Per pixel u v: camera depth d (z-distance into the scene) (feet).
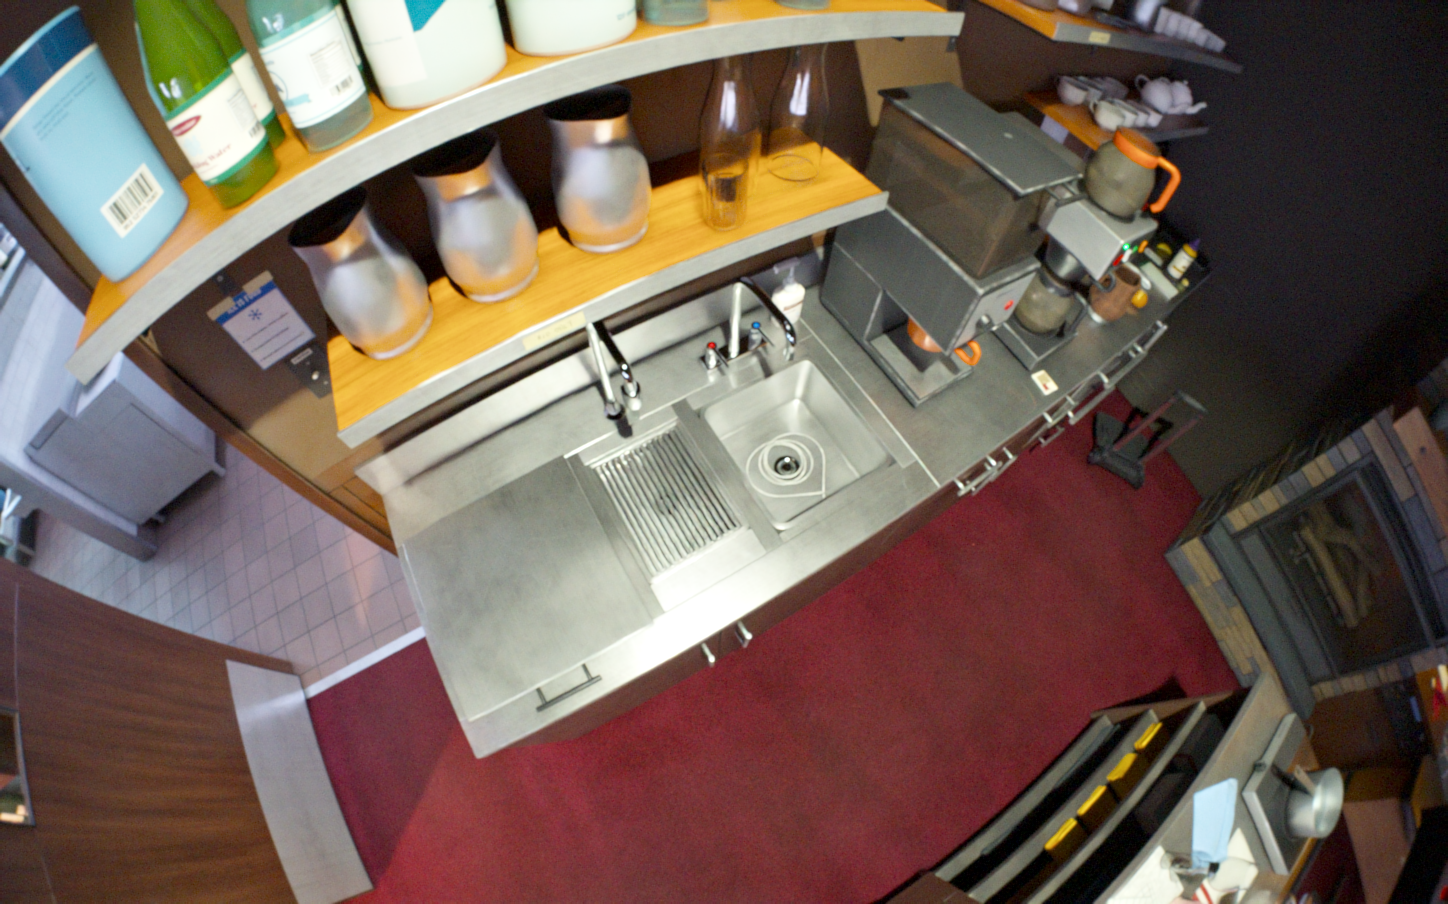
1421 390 2.188
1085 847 3.160
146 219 0.929
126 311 0.897
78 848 1.152
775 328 4.256
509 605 3.190
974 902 3.409
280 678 4.994
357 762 5.065
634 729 5.516
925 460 3.748
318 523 6.457
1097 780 4.089
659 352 4.128
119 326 0.903
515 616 3.160
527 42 1.297
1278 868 1.969
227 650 4.344
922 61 2.900
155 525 6.228
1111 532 6.607
